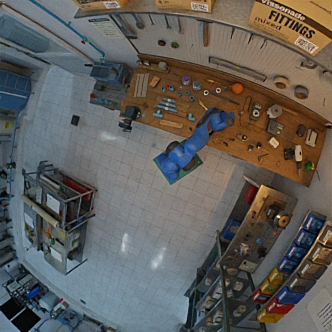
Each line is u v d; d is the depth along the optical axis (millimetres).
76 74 2632
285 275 971
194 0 387
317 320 456
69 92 2745
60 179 2696
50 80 2847
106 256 2965
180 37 902
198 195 2409
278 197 1420
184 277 2626
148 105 1518
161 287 2768
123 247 2831
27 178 2142
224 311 1027
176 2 419
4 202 3612
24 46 1359
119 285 3011
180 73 1413
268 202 1433
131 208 2686
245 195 2050
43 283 3691
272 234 1465
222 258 1619
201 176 2369
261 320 801
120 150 2613
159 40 972
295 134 1232
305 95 823
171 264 2649
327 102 785
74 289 3472
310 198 1183
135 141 2538
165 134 2419
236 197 2282
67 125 2823
